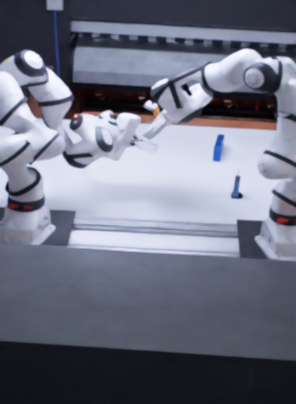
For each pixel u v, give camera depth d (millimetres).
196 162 3854
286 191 3037
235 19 4307
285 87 2898
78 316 1740
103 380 1698
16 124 3022
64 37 4403
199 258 1958
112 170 3746
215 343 1680
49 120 3249
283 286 1870
